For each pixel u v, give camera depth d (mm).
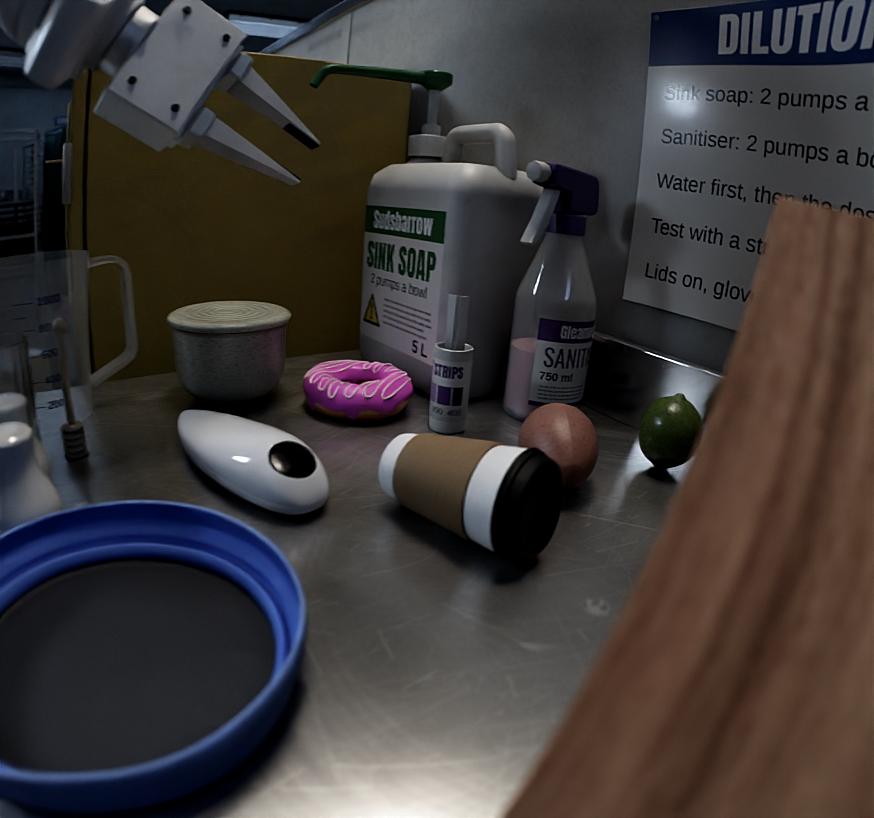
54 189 4024
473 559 323
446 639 258
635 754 92
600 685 102
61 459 381
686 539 112
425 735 203
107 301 584
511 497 293
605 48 486
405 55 753
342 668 235
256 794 167
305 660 237
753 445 116
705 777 84
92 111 490
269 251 684
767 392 121
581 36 505
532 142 597
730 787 81
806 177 360
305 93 629
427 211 519
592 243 561
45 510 259
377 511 364
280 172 403
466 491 309
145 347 632
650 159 478
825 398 114
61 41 231
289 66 602
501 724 211
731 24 370
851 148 323
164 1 3849
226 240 646
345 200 719
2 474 242
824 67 321
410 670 238
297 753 188
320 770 182
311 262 724
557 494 332
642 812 85
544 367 505
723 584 104
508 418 540
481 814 168
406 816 166
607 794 89
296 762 184
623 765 92
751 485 112
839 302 125
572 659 249
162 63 308
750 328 132
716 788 82
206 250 636
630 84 476
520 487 294
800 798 74
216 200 620
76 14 224
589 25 493
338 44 905
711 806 80
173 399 518
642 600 109
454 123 697
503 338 568
